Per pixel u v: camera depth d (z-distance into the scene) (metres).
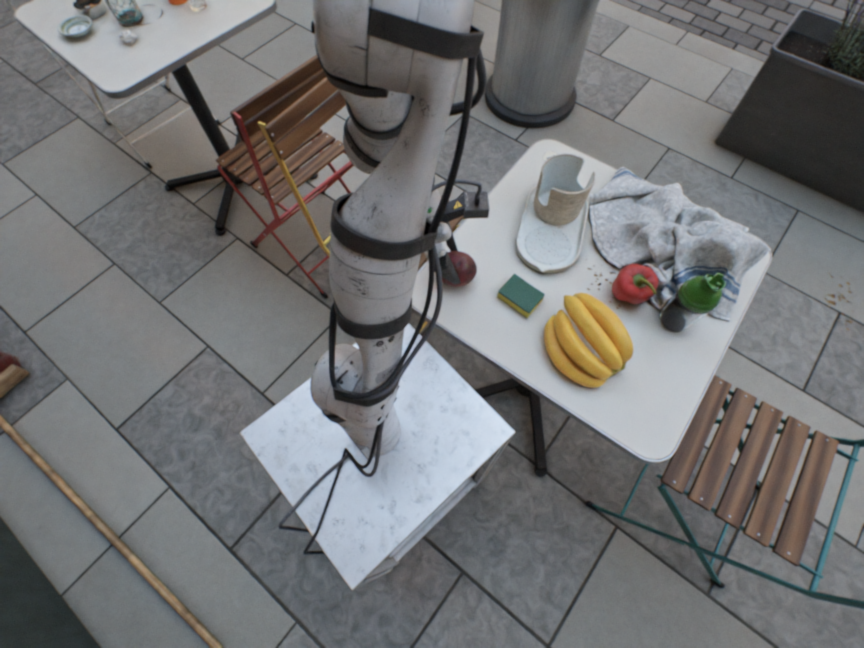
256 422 0.880
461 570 1.383
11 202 2.037
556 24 1.803
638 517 1.444
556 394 0.857
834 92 1.726
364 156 0.591
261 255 1.899
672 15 2.607
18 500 1.483
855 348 1.692
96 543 1.425
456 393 0.902
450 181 0.404
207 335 1.739
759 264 0.980
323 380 0.573
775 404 1.601
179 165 2.127
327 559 1.400
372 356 0.505
